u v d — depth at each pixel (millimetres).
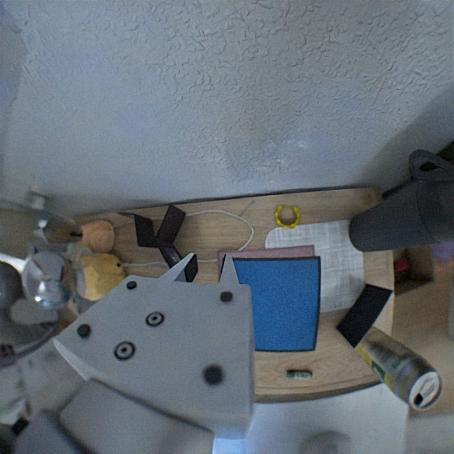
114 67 70
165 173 235
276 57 75
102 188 276
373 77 65
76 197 318
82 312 321
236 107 122
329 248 233
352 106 99
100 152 165
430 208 63
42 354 594
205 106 120
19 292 143
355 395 132
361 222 187
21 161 129
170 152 184
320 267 227
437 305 424
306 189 291
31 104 63
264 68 84
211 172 236
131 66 74
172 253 283
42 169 169
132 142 158
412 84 51
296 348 195
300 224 262
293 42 61
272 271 249
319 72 79
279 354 200
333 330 187
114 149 165
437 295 450
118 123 126
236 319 50
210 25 55
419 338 411
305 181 257
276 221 270
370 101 87
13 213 225
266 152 185
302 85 93
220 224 306
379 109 90
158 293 66
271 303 233
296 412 159
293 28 52
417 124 83
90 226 327
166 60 76
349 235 220
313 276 226
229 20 52
